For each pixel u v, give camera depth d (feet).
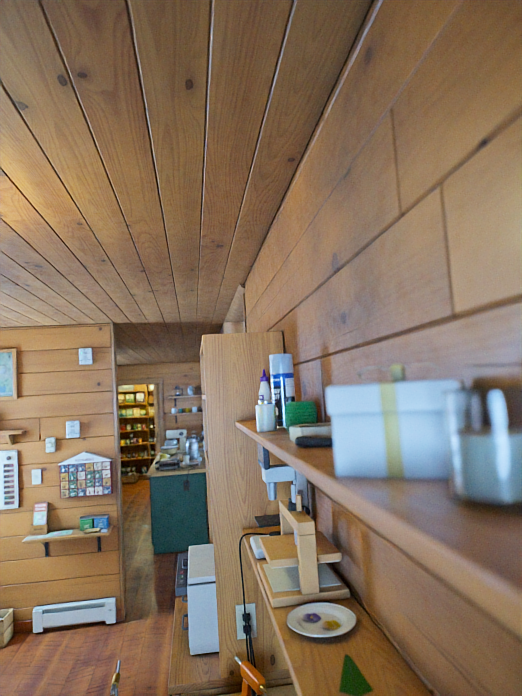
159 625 12.208
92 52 2.951
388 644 2.876
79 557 12.633
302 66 3.198
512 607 0.736
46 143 3.947
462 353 1.998
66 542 12.621
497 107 1.698
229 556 5.506
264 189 5.112
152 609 13.156
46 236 6.131
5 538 12.435
